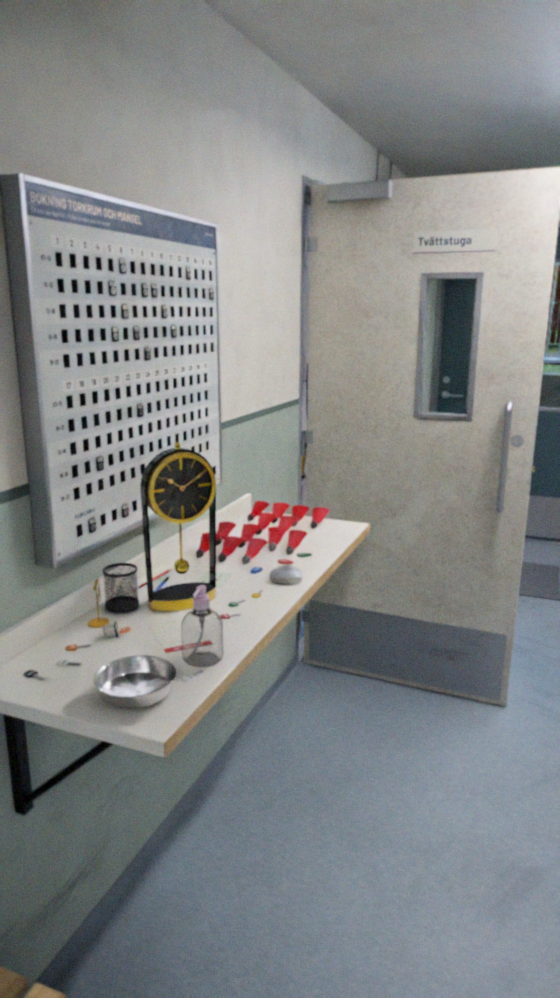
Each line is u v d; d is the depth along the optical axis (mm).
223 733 2517
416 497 2820
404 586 2937
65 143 1433
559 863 2072
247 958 1764
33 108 1340
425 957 1768
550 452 4841
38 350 1359
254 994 1671
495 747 2625
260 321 2441
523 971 1732
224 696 2491
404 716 2824
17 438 1393
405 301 2648
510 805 2316
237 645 1482
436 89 2604
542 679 3114
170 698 1278
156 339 1748
